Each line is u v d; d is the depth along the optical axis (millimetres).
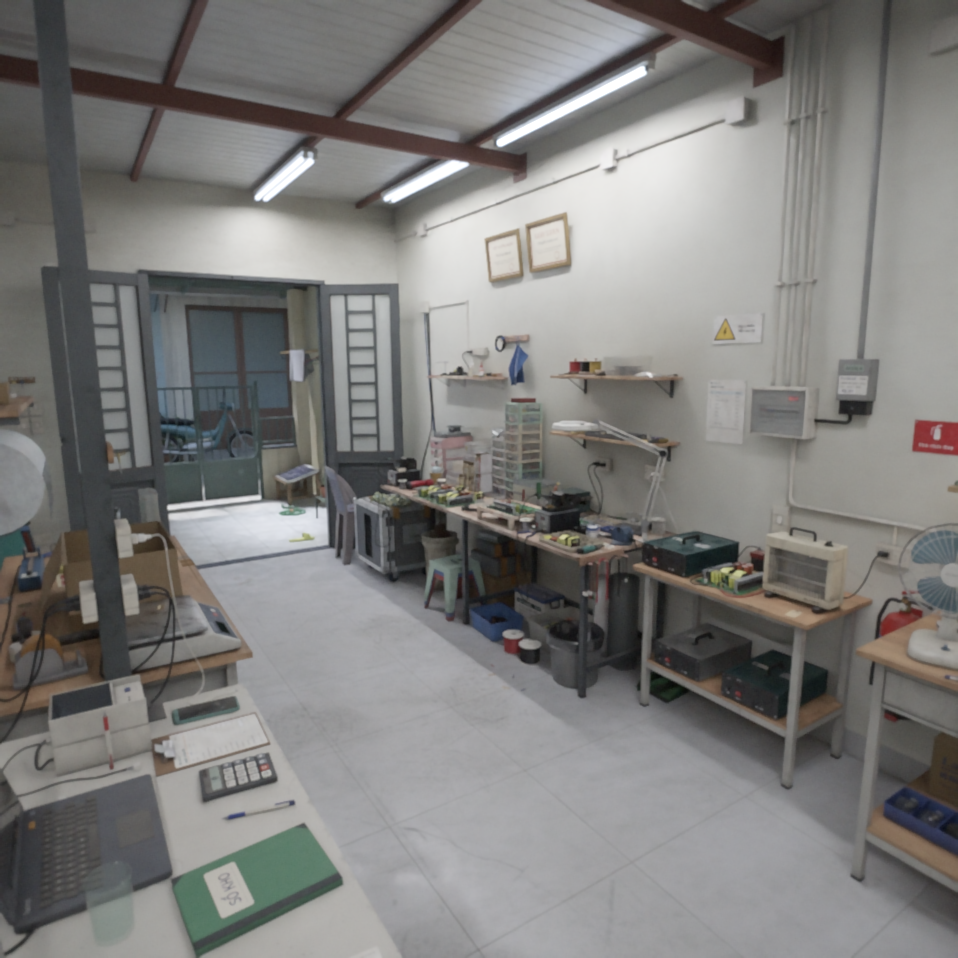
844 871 2077
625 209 3466
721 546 2937
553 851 2186
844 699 2631
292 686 3334
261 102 3373
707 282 3077
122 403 4714
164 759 1440
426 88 3226
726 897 1984
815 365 2674
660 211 3270
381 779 2577
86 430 1537
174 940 992
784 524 2832
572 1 2448
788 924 1882
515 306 4380
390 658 3650
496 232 4480
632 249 3453
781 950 1797
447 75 3081
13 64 2722
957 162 2177
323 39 2722
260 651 3746
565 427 3216
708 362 3119
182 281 7174
